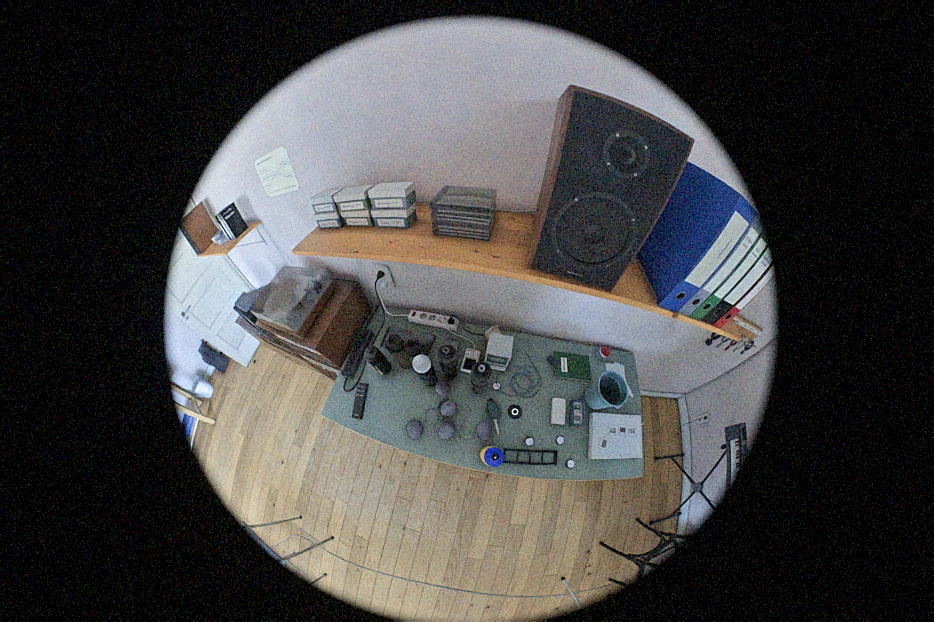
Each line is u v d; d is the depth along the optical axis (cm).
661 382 126.8
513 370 93.0
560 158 22.1
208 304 99.4
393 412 80.2
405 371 91.5
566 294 80.3
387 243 46.2
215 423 106.3
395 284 99.5
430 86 29.7
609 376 78.2
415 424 73.0
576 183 24.1
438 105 34.2
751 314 46.3
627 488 105.8
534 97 29.0
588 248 32.0
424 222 52.1
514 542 91.6
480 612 52.5
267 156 42.2
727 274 22.6
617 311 79.8
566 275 38.7
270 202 62.5
